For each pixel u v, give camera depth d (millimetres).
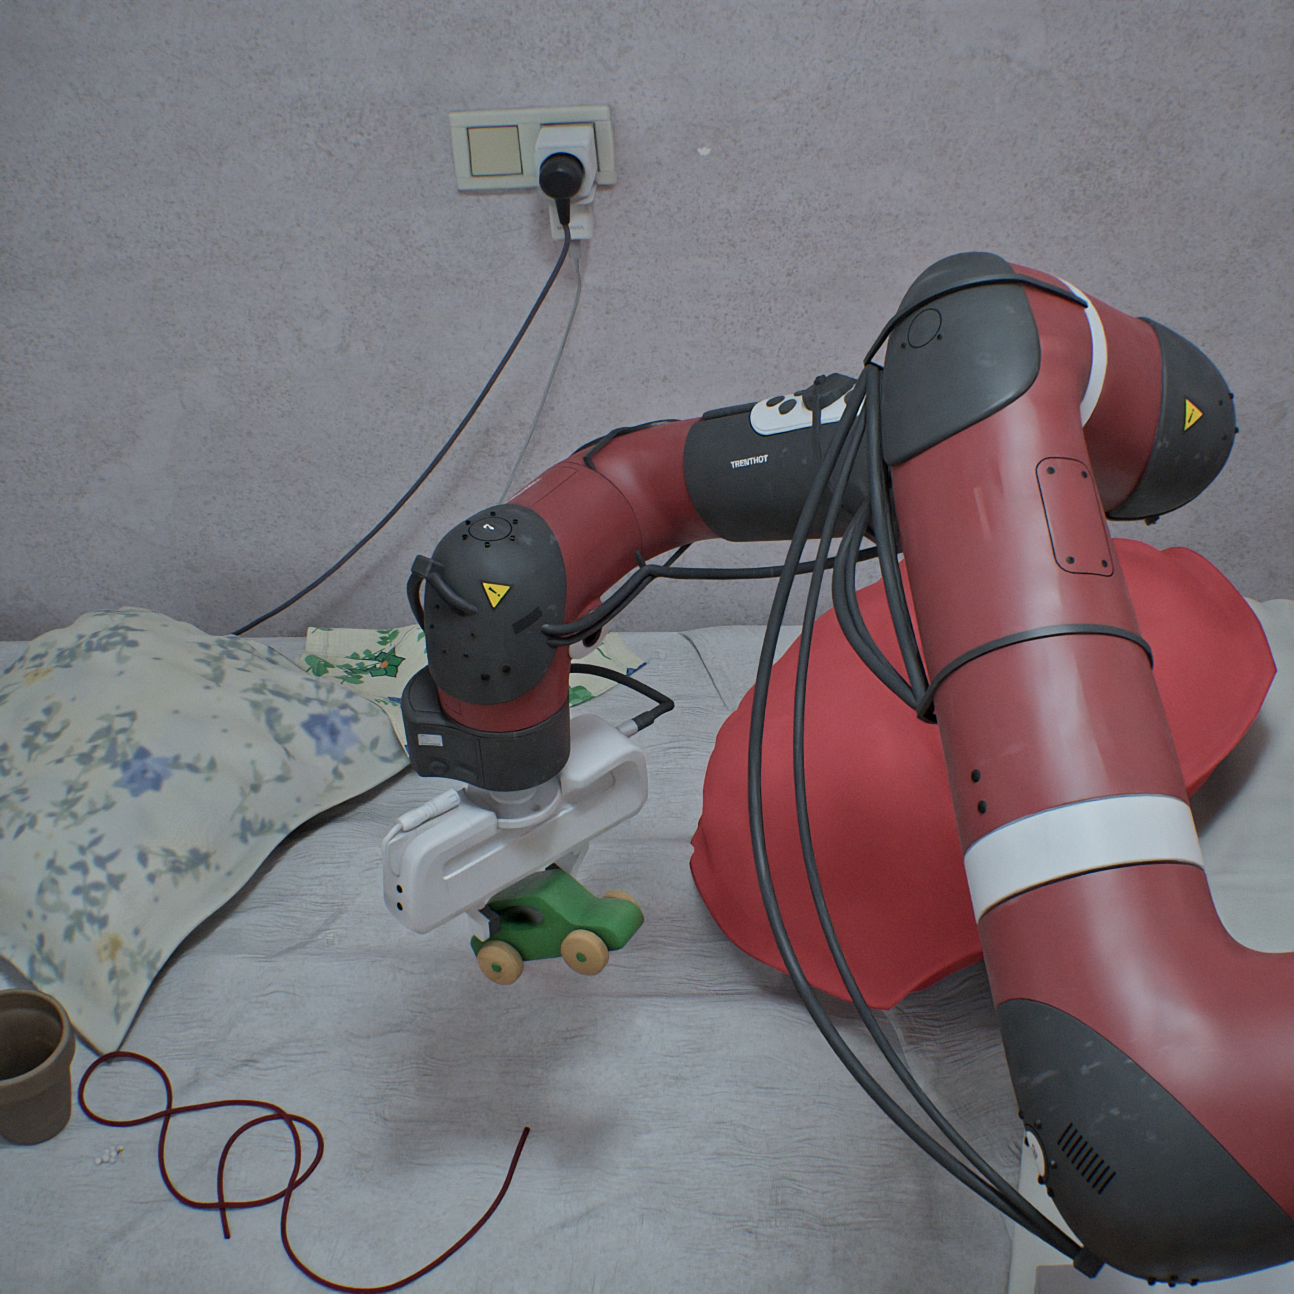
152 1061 1968
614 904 1621
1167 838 1034
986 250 2242
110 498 2495
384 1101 1923
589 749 1601
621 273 2289
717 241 2260
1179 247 2222
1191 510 2399
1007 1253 1750
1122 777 1037
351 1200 1838
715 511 1477
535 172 2219
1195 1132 968
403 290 2318
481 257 2290
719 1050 1935
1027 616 1068
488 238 2277
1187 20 2082
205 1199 1846
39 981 2008
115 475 2476
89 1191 1859
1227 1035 982
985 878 1053
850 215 2232
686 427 1500
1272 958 1027
